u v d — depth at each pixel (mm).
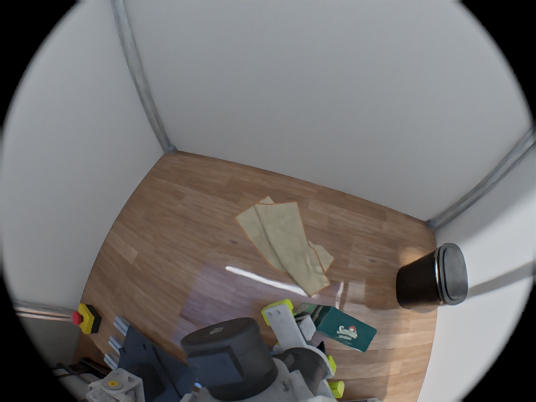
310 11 140
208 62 268
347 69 213
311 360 103
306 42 195
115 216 402
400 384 148
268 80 285
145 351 186
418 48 112
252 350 68
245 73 281
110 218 380
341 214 447
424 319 251
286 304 159
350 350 245
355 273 355
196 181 497
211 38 215
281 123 369
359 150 351
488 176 167
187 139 513
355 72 212
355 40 160
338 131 334
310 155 422
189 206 446
